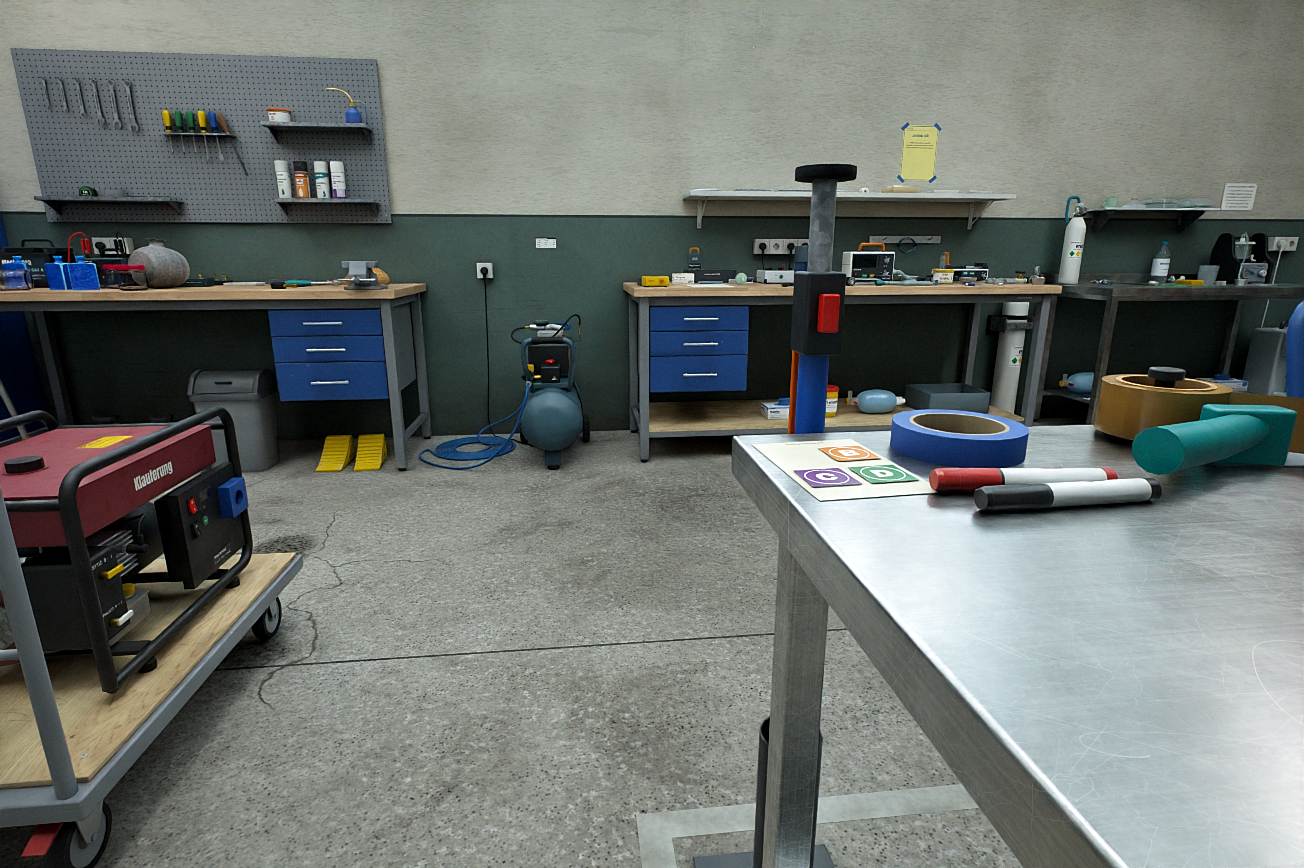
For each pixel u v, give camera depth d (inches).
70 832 43.56
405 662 68.79
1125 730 9.80
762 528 102.48
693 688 64.64
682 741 57.60
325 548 95.56
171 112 132.28
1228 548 15.88
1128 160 157.61
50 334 138.27
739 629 74.83
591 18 137.38
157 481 57.79
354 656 69.83
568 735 58.33
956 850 47.04
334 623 76.09
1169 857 7.74
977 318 160.01
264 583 68.25
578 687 64.80
